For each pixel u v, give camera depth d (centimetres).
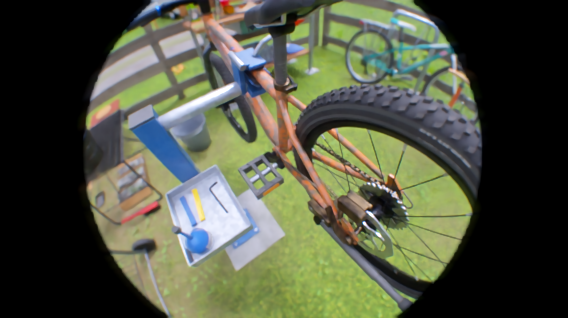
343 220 29.4
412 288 31.2
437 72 125.1
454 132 13.3
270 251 96.5
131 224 110.0
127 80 154.6
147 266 92.4
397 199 28.6
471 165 12.4
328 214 29.7
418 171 120.1
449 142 13.6
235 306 79.8
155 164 143.6
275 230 103.2
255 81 43.4
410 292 31.2
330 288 82.4
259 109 55.4
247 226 43.1
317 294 81.3
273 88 40.3
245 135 97.4
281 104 38.5
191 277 89.1
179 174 49.7
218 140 155.6
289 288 84.1
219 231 45.6
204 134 139.8
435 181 113.6
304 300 80.0
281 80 35.5
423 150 17.5
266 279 87.5
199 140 138.3
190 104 41.8
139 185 122.3
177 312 76.5
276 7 18.0
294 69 229.2
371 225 29.7
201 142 141.3
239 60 39.1
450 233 90.1
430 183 113.1
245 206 114.1
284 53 31.1
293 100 39.4
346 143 37.5
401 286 34.1
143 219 112.3
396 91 17.8
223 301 81.4
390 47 150.6
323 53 257.2
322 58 245.8
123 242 101.5
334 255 92.4
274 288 84.5
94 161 84.3
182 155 46.6
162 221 111.1
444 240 88.4
